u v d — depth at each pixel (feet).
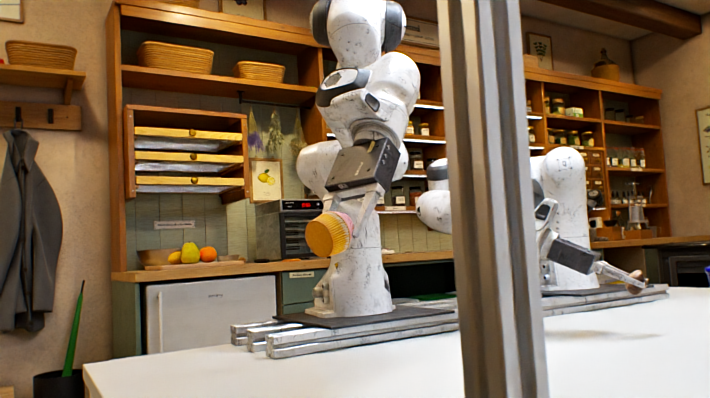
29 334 8.410
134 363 3.487
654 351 2.938
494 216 0.574
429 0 13.091
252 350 3.615
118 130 8.436
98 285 8.956
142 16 8.669
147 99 9.554
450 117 0.623
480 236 0.585
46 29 8.888
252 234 10.291
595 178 14.269
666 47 16.177
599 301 4.830
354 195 2.802
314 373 2.860
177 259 8.081
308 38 10.146
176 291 7.679
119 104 8.476
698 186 15.478
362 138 2.866
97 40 9.270
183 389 2.697
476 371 0.597
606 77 15.165
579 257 3.447
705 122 15.244
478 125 0.585
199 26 9.121
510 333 0.570
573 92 15.184
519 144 0.601
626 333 3.532
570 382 2.404
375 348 3.465
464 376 0.610
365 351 3.384
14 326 8.320
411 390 2.409
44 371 8.467
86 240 8.924
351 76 3.106
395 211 10.976
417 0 12.902
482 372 0.600
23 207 8.017
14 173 8.067
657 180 15.972
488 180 0.576
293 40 9.984
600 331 3.662
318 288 4.134
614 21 15.505
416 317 3.747
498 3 0.616
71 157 8.918
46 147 8.748
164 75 8.909
